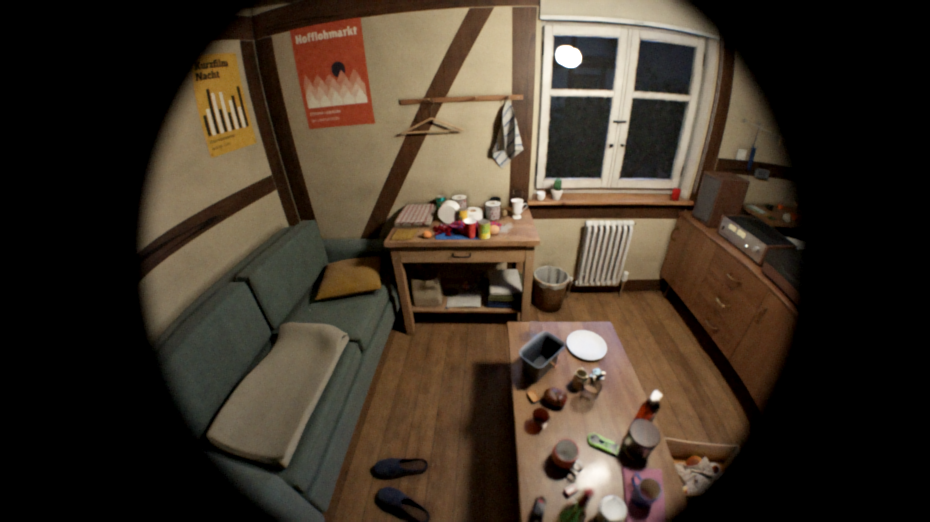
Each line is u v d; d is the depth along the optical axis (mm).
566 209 2197
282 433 1059
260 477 819
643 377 1780
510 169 2066
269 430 1079
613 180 2160
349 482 1314
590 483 926
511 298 2066
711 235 1786
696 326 2123
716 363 1805
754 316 1407
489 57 1719
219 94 1467
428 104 1875
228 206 1613
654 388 1702
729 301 1611
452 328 2249
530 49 1682
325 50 1717
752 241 1495
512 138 1917
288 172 2144
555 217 2234
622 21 1541
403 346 2108
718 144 1874
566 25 1704
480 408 1673
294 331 1534
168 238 1212
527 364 1286
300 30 1651
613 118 1939
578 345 1478
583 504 630
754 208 2004
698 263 1916
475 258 1830
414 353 2049
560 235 2311
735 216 1726
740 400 1531
